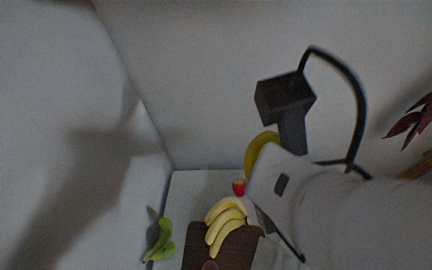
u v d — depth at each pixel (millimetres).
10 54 233
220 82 522
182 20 401
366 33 416
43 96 275
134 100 540
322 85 525
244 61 471
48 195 279
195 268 556
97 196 381
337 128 668
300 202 140
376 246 75
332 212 107
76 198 330
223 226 594
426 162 797
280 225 151
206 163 890
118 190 452
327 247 104
